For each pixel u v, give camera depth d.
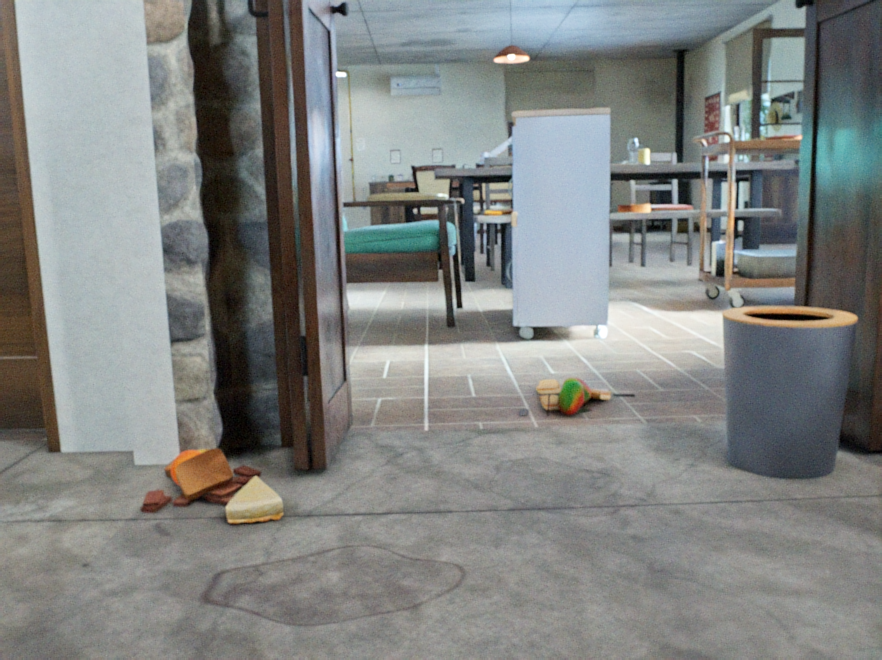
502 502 1.391
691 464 1.557
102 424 1.733
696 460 1.579
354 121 12.610
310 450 1.611
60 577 1.138
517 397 2.131
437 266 3.313
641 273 5.506
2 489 1.511
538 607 1.025
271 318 1.712
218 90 1.615
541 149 2.878
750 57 9.674
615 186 12.835
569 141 2.861
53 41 1.592
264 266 1.688
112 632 0.985
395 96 12.551
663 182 11.956
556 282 2.956
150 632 0.984
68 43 1.593
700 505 1.348
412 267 3.324
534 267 2.956
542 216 2.920
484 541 1.232
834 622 0.960
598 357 2.636
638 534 1.240
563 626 0.977
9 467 1.643
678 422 1.850
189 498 1.412
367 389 2.270
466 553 1.191
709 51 11.128
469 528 1.283
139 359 1.607
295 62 1.416
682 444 1.685
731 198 3.527
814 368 1.401
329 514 1.357
